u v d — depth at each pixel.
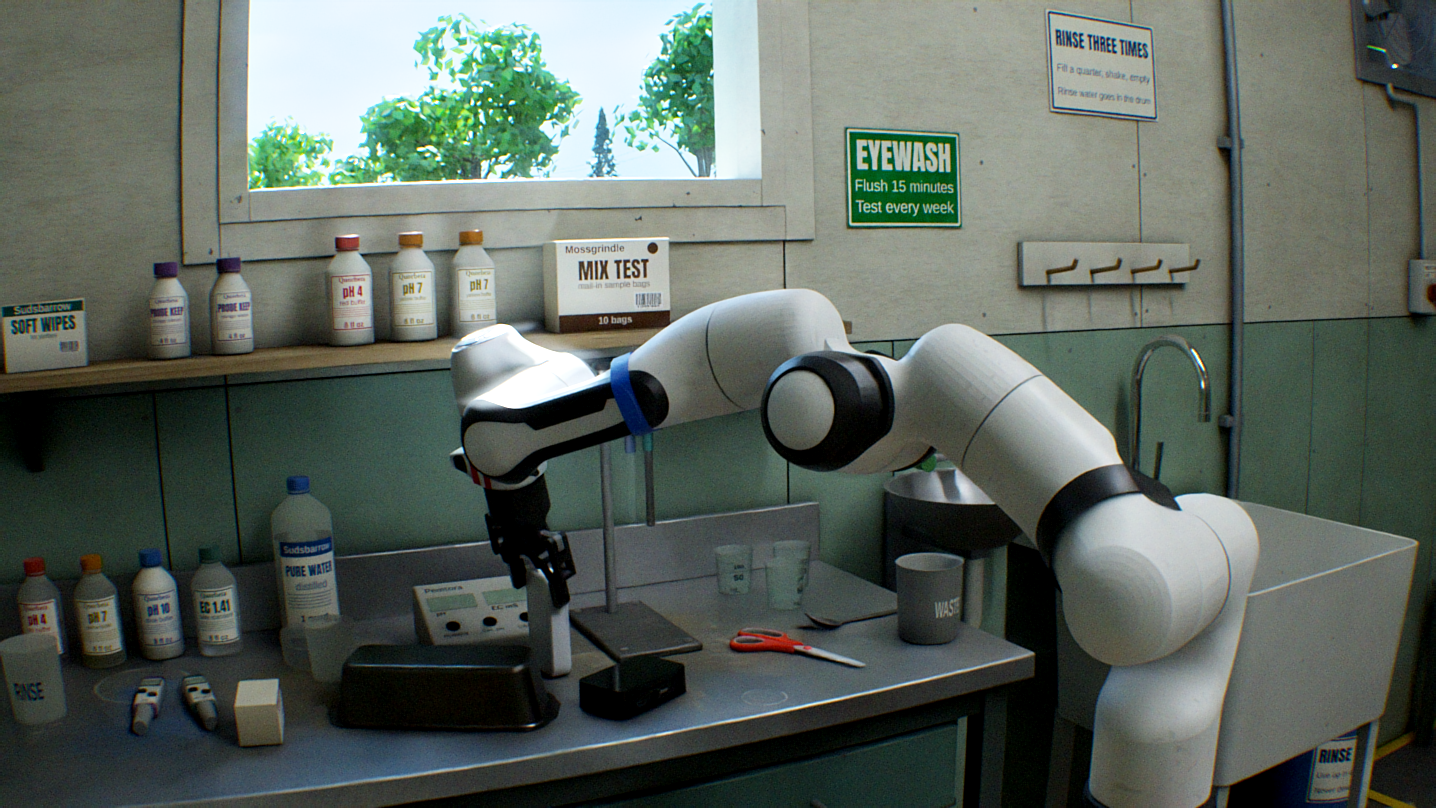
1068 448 0.946
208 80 1.563
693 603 1.816
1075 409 0.978
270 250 1.633
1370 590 1.867
